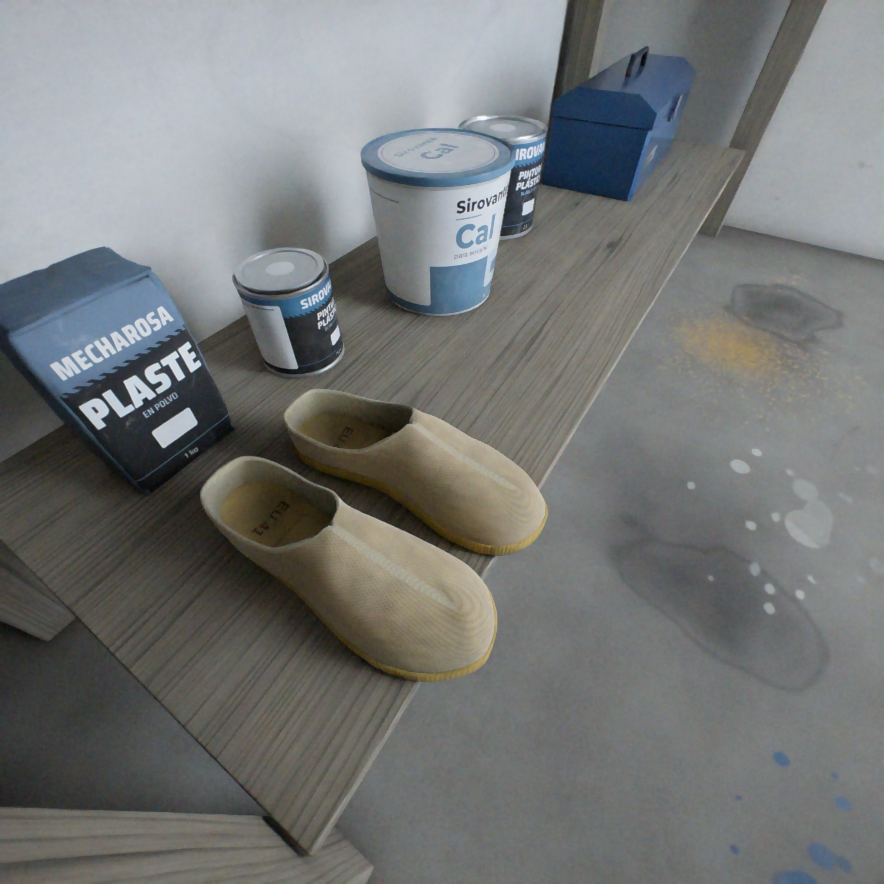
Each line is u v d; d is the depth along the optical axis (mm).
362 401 459
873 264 1197
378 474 422
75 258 365
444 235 554
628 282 715
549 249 789
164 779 472
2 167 426
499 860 431
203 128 560
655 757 484
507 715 510
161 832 170
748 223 1323
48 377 328
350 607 318
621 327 634
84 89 452
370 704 325
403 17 746
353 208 832
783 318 1031
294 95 642
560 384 554
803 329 1002
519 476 397
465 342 611
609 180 920
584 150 907
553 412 522
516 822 449
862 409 835
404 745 492
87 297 326
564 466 747
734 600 597
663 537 659
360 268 746
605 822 449
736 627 574
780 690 527
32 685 531
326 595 323
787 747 490
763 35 1074
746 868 427
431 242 561
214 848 193
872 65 1013
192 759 483
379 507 436
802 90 1096
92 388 354
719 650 556
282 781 296
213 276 654
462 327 634
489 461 398
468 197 524
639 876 423
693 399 853
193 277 629
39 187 454
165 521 426
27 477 461
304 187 722
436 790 466
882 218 1161
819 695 523
